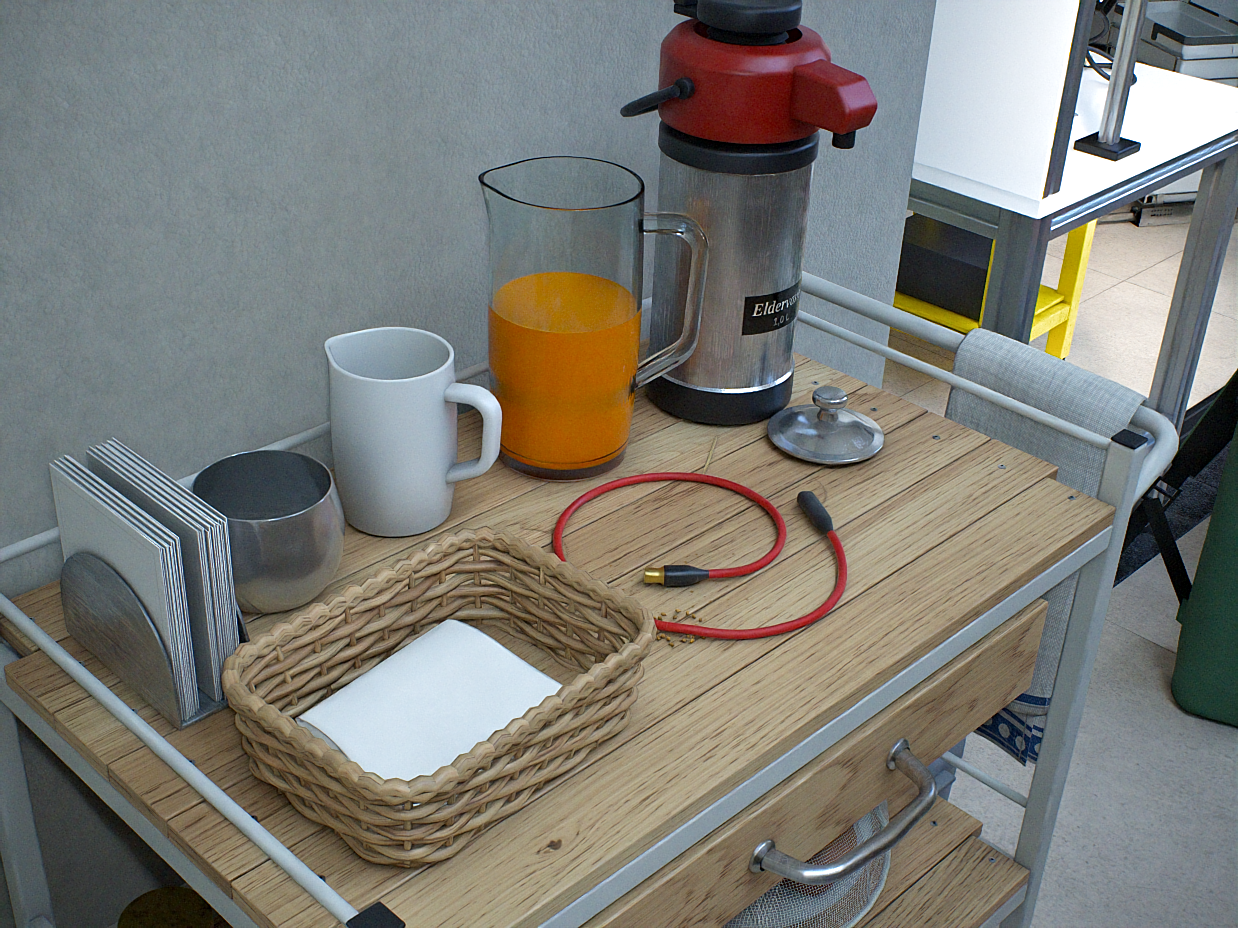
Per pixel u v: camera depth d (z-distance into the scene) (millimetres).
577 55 1159
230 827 790
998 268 1892
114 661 882
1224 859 1909
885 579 1003
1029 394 1198
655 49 1216
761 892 911
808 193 1108
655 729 868
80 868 1118
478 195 1142
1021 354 1210
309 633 841
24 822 998
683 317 1132
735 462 1122
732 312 1118
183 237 977
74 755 857
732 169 1063
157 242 965
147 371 996
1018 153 1802
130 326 975
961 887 1244
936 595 990
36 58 865
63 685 880
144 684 862
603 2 1157
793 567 1010
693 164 1072
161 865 1175
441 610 914
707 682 905
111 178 926
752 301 1115
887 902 1227
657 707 884
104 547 846
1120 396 1161
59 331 941
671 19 1216
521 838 791
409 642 900
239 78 962
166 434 1026
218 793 752
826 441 1126
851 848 1231
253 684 818
